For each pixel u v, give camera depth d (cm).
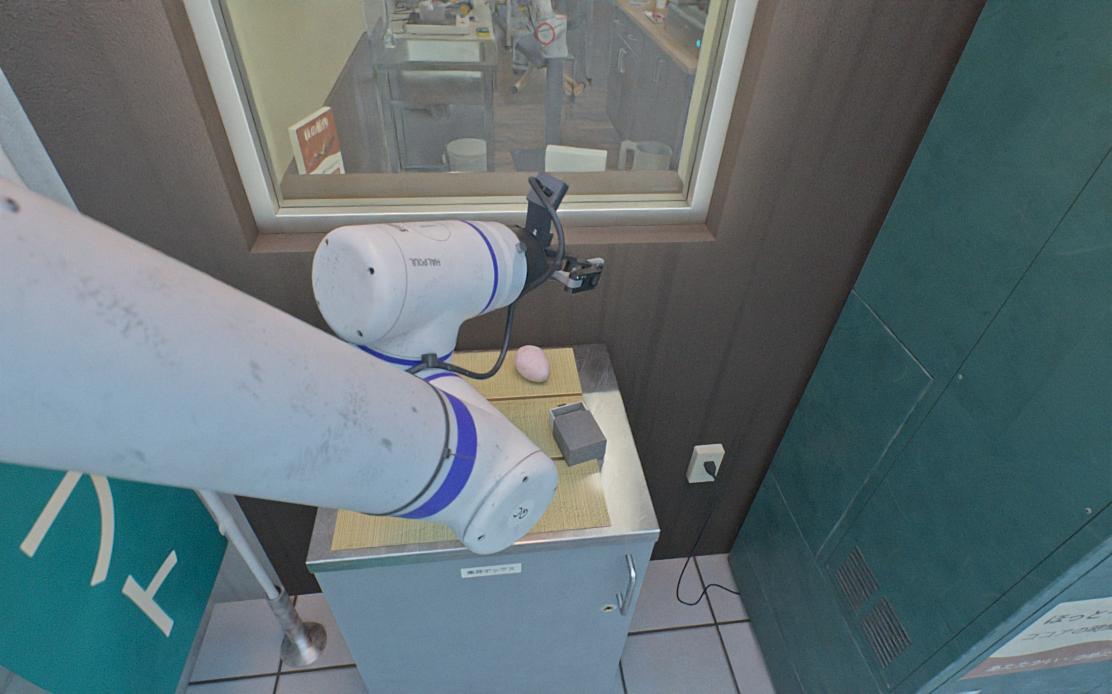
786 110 88.8
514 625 99.1
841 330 112.7
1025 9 72.4
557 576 89.7
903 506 98.0
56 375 19.2
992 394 79.7
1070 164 67.8
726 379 127.4
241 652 152.1
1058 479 71.0
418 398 36.6
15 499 63.4
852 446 111.0
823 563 122.6
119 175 82.6
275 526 141.8
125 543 81.2
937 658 92.0
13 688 93.4
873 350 103.7
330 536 80.1
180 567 95.9
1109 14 62.9
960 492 85.9
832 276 111.8
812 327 120.2
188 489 99.4
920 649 95.6
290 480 29.2
